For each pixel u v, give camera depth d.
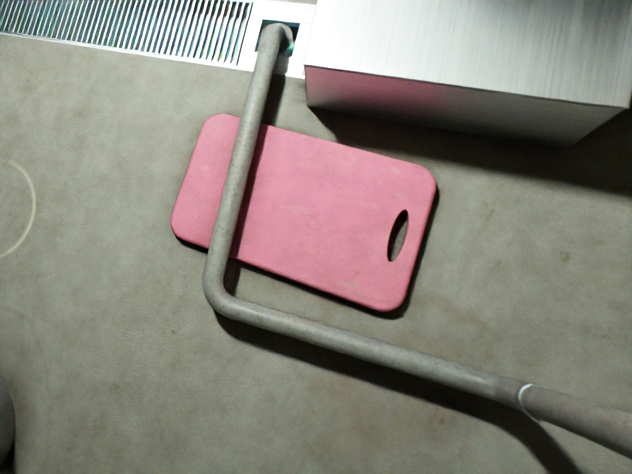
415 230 1.027
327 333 0.984
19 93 1.394
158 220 1.204
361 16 0.976
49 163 1.319
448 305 1.006
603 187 0.983
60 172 1.304
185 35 1.297
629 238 0.956
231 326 1.107
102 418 1.137
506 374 0.956
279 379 1.058
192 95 1.253
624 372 0.918
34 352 1.214
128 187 1.244
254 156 1.149
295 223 1.092
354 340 0.969
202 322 1.125
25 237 1.289
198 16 1.307
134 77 1.309
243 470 1.038
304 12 1.225
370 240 1.045
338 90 1.048
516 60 0.884
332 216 1.076
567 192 0.995
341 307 1.057
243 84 1.224
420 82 0.927
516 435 0.933
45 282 1.247
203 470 1.058
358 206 1.066
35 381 1.197
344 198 1.077
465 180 1.048
